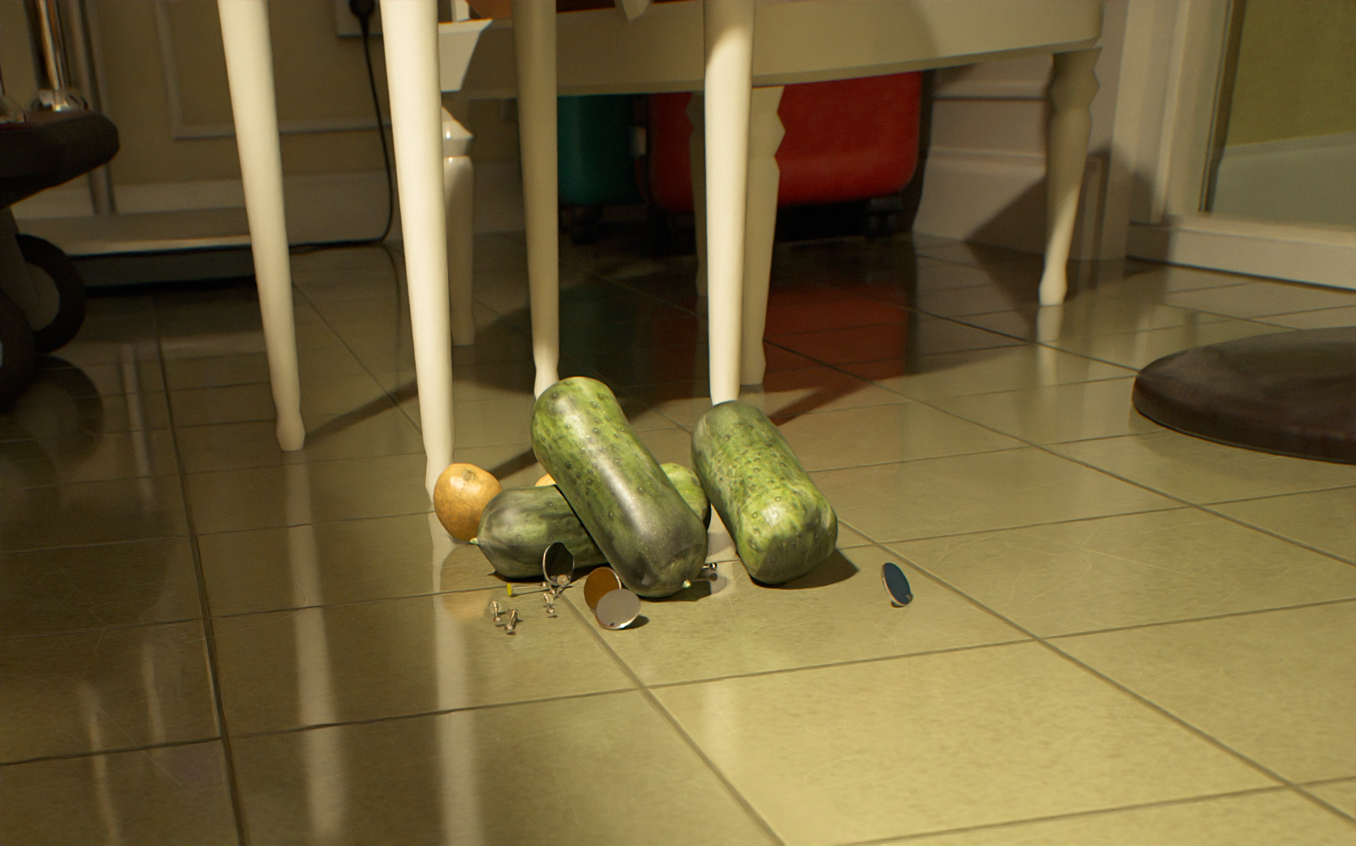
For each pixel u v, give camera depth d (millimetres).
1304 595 896
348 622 956
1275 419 1170
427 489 1207
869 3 1446
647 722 786
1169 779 693
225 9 1271
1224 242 1952
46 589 1052
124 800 735
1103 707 769
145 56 2845
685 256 2513
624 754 751
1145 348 1573
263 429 1491
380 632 936
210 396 1658
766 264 1509
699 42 1453
